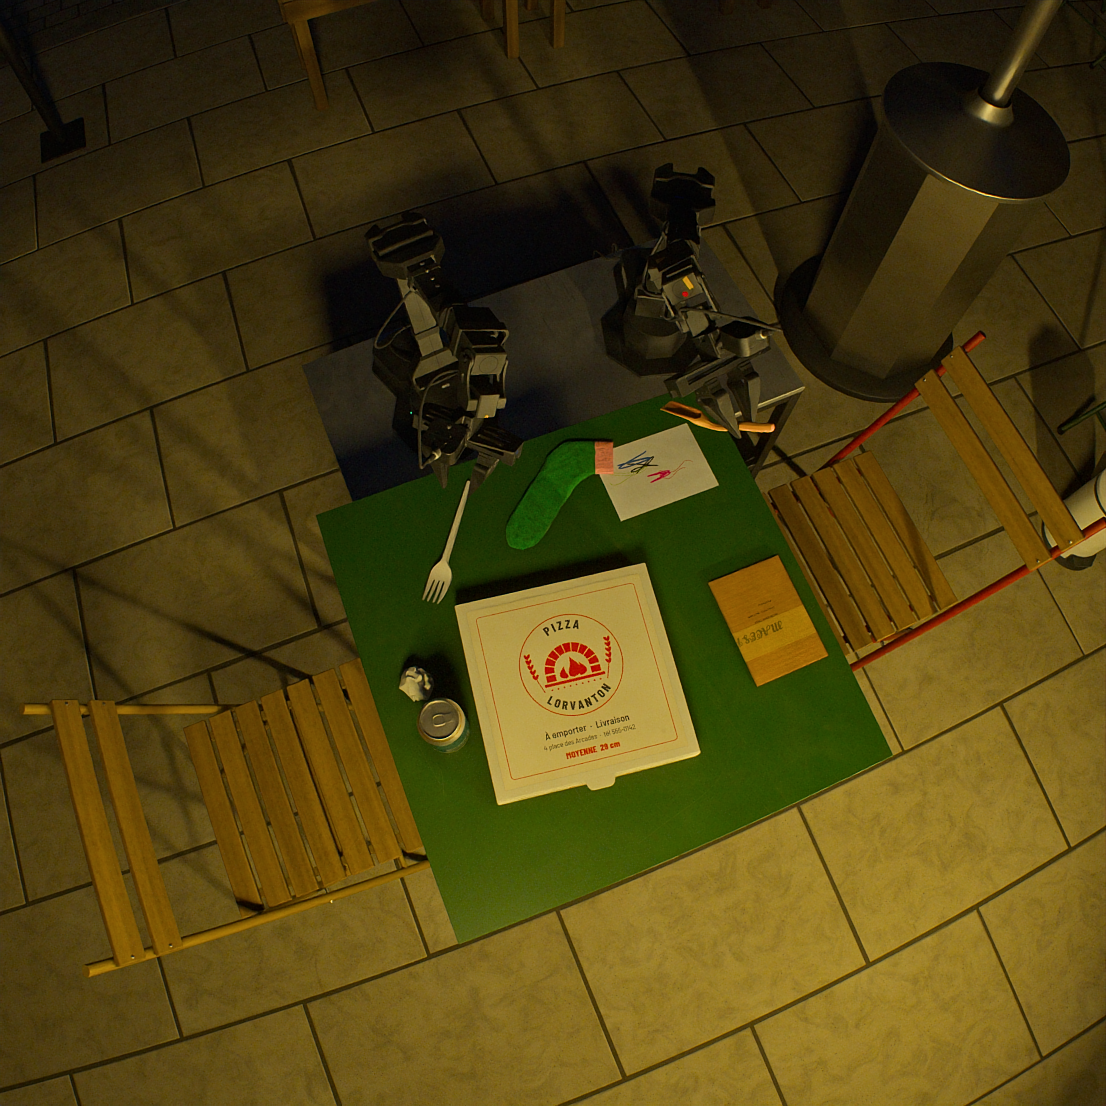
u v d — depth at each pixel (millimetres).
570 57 2755
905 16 2917
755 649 1223
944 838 1781
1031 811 1799
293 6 2231
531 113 2636
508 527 1292
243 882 1320
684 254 1020
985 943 1687
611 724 1146
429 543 1290
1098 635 1960
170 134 2624
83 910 1707
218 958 1680
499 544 1290
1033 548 1297
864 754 1167
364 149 2572
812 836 1790
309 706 1436
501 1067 1606
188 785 1823
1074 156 2635
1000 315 2340
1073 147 2654
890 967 1675
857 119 2655
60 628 1961
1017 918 1706
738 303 1675
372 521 1304
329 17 2864
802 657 1218
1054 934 1688
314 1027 1632
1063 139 1583
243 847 1345
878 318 1998
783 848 1779
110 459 2141
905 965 1675
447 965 1686
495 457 1083
